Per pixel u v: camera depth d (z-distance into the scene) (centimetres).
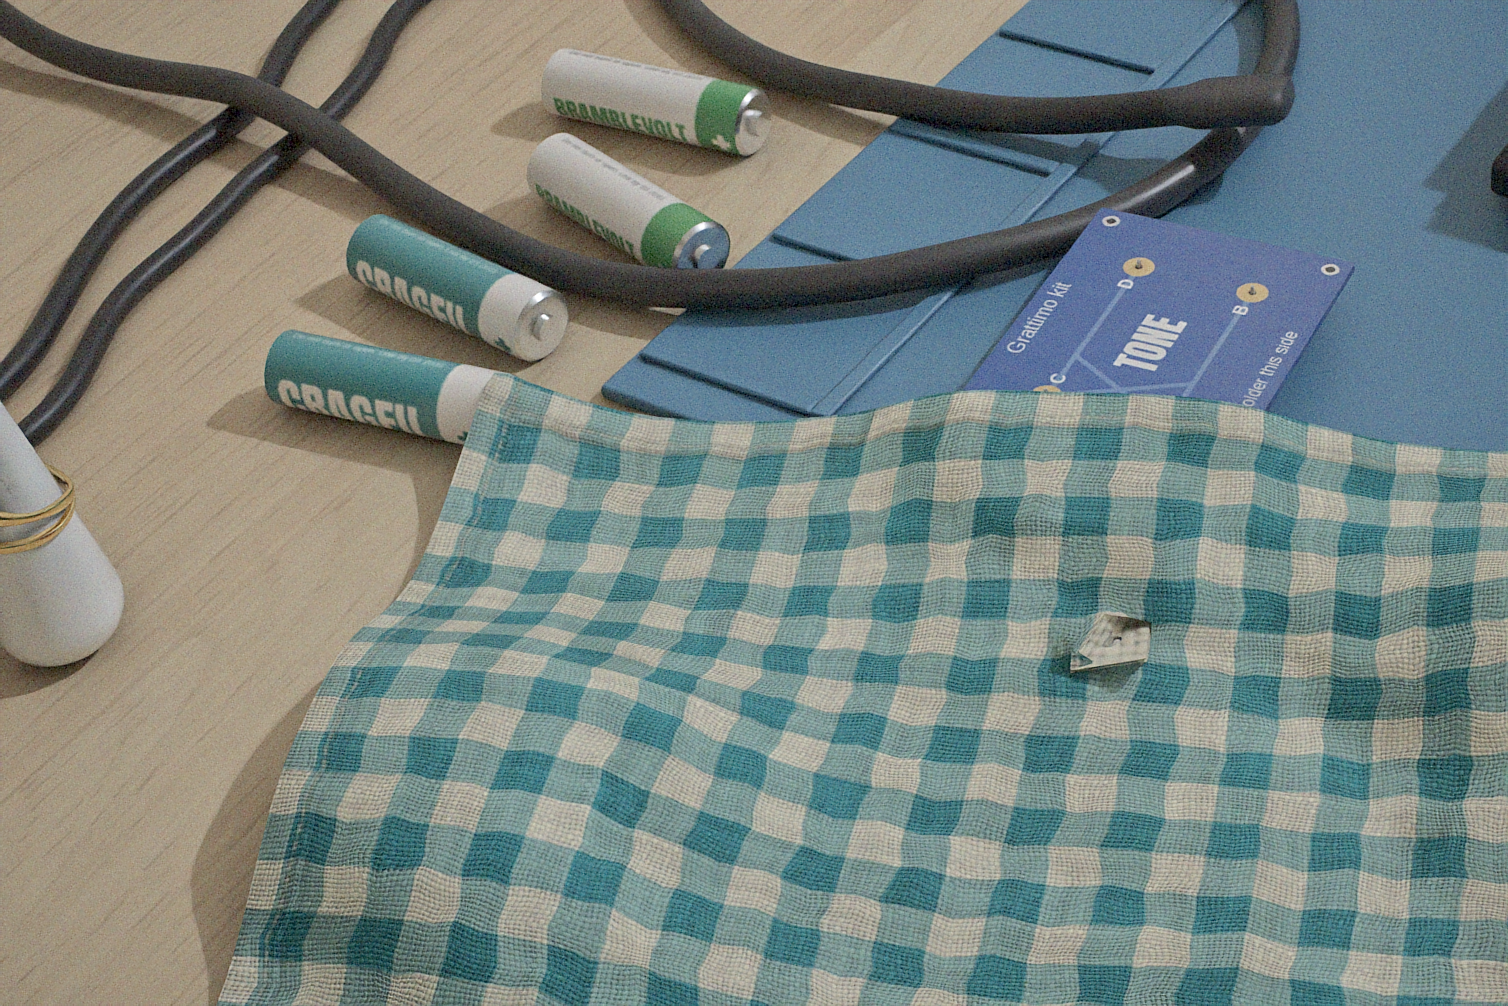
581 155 53.6
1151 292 48.2
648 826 39.9
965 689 42.7
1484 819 39.1
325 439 49.9
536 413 48.2
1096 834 40.0
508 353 51.3
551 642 43.1
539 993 38.3
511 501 47.3
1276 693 41.7
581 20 60.6
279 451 49.8
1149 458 44.4
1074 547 43.8
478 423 47.9
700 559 45.9
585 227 53.7
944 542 44.6
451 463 48.9
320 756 41.1
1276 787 40.4
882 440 46.4
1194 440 44.6
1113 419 45.2
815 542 45.7
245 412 50.9
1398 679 41.2
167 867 42.1
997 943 38.8
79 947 41.0
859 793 41.1
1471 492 43.6
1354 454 44.6
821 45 58.5
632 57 59.0
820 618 44.4
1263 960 37.6
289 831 40.5
